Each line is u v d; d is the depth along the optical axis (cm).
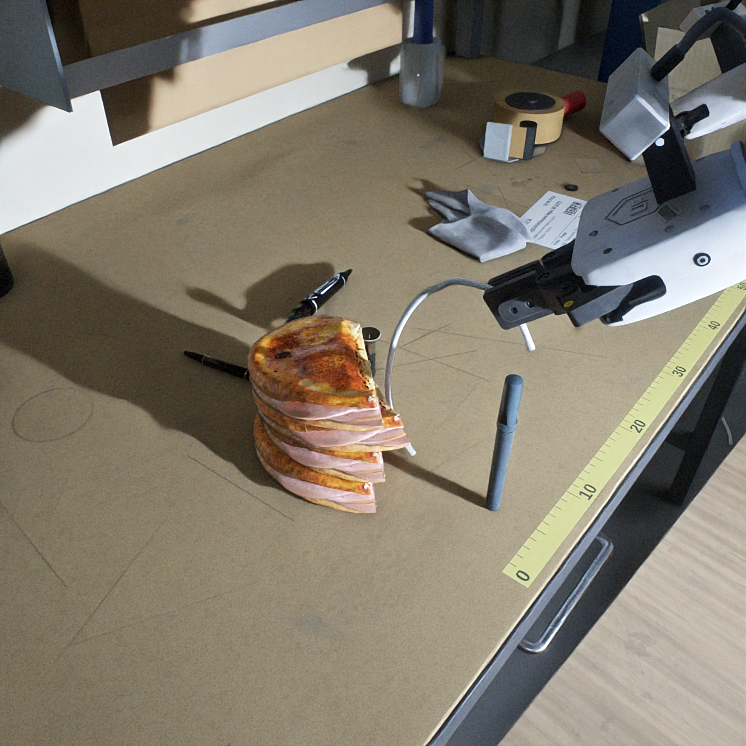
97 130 96.3
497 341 73.8
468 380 69.1
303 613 49.9
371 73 135.2
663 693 55.3
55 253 87.6
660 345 73.3
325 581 51.9
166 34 73.3
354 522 56.1
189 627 49.1
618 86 38.1
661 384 68.6
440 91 126.7
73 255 87.2
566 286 43.1
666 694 55.3
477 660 47.2
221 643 48.2
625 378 69.3
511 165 107.1
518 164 107.4
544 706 54.7
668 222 38.4
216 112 110.7
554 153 110.6
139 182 102.8
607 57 148.7
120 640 48.3
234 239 90.0
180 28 74.3
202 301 79.5
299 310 75.0
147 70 70.2
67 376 69.6
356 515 56.6
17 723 43.9
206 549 54.1
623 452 61.7
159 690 45.6
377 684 46.0
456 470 60.2
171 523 55.9
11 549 54.0
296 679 46.2
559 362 71.2
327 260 86.1
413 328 75.6
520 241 86.5
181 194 99.8
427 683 46.0
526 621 50.0
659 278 39.8
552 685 55.9
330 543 54.5
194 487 58.8
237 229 92.0
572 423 64.5
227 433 63.6
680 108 78.3
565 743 52.5
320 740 43.3
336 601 50.7
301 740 43.2
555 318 77.0
